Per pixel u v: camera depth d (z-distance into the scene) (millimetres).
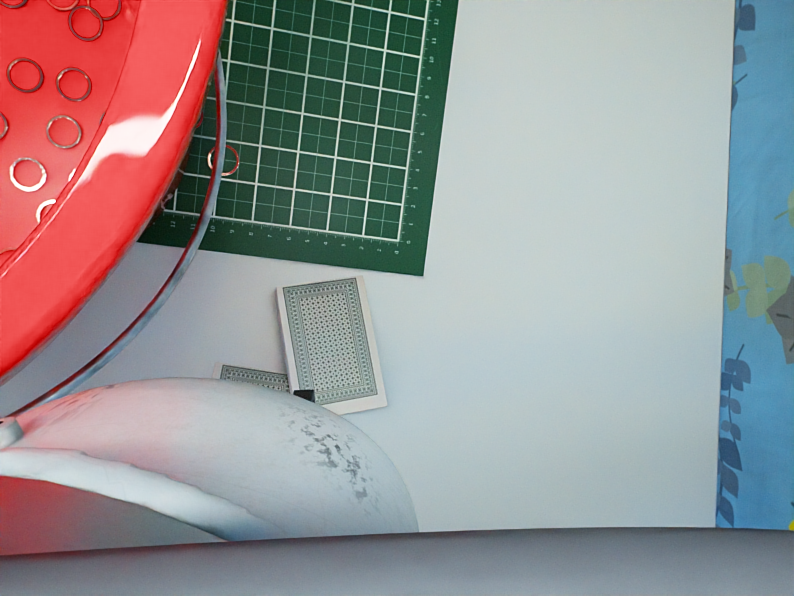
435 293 446
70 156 384
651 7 453
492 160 443
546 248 459
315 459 77
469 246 447
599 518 494
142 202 146
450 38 425
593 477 488
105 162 143
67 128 382
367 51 415
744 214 467
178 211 404
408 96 424
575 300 468
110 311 406
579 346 473
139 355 412
